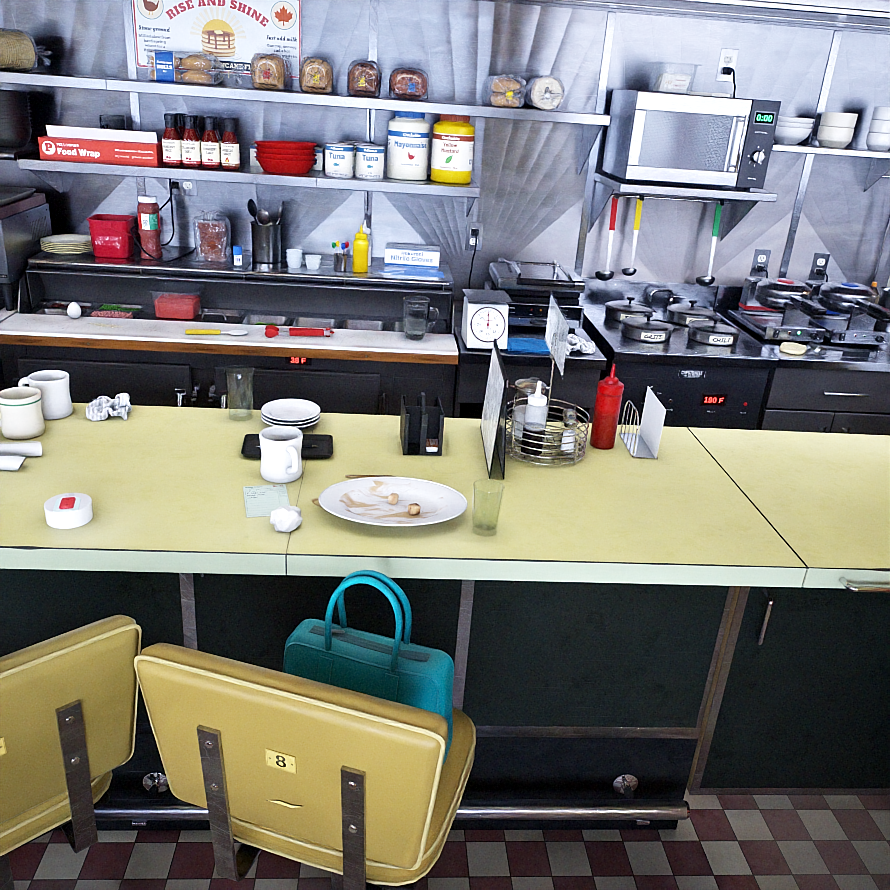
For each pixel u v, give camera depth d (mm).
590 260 3452
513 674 1908
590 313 3362
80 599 1757
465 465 1861
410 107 2860
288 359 2814
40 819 1296
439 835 1299
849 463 2024
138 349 2713
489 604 1827
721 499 1790
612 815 1905
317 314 3147
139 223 2995
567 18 3084
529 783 2045
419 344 2836
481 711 1946
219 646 1827
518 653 1885
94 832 1303
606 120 2916
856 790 2123
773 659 1936
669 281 3509
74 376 2760
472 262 3345
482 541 1555
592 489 1792
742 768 2069
